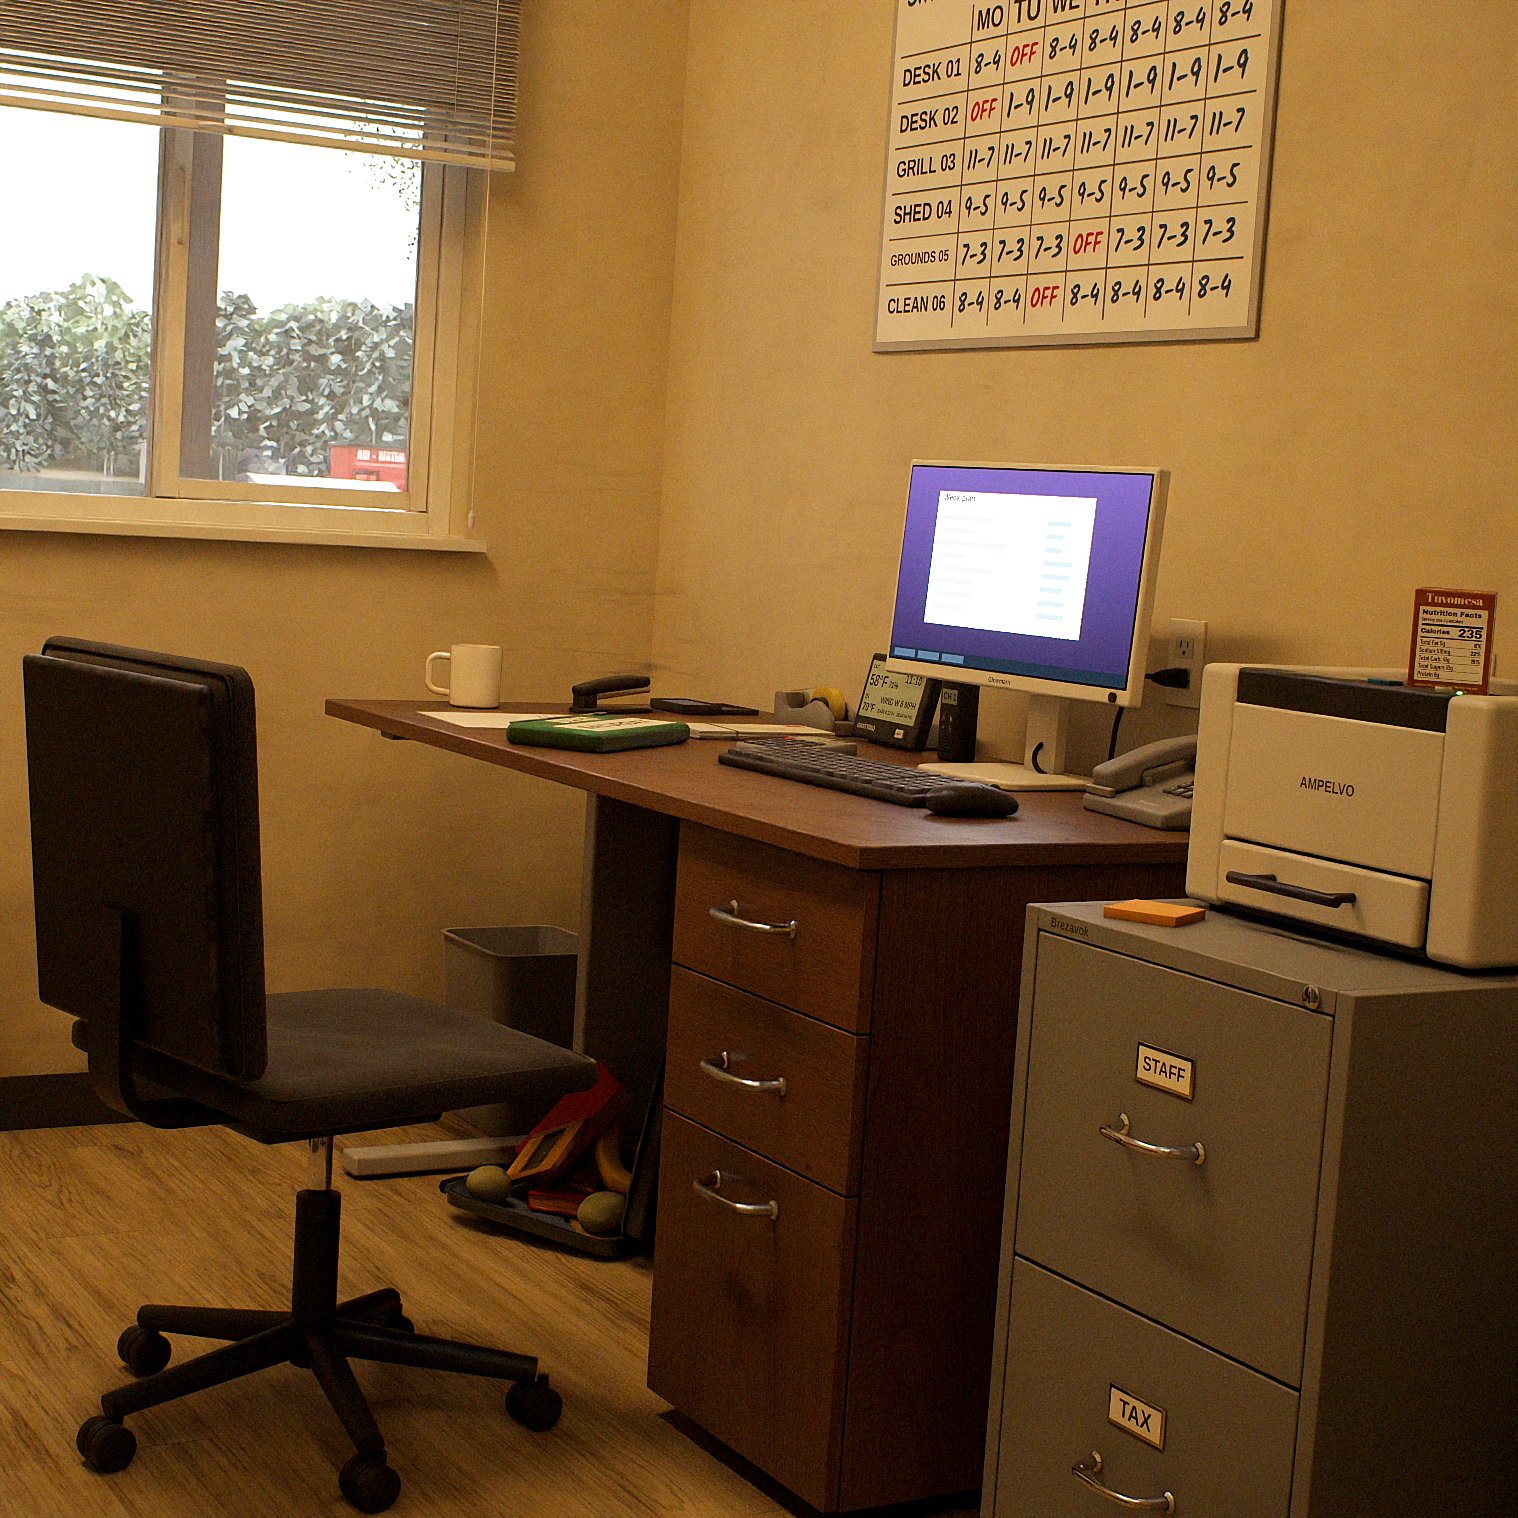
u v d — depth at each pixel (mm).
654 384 4519
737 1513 2720
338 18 4075
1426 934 2289
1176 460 3305
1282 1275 2188
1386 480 2972
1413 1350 2201
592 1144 3815
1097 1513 2411
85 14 3869
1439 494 2898
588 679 4523
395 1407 2969
